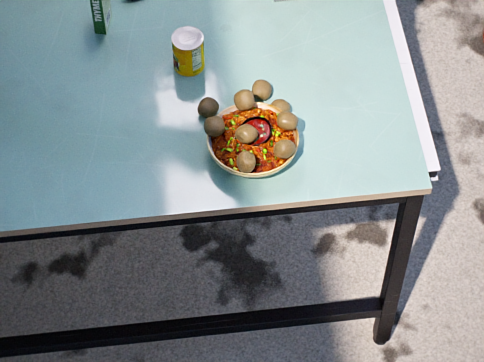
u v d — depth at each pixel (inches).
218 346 128.94
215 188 102.02
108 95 108.07
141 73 109.58
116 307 131.79
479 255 135.58
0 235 100.08
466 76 151.16
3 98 107.91
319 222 138.28
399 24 113.21
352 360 127.90
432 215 138.80
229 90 108.37
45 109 107.14
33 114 106.81
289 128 101.85
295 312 121.61
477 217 138.61
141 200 101.32
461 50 153.73
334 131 105.58
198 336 121.72
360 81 108.95
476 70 151.74
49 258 135.53
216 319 121.17
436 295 132.55
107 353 128.49
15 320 130.87
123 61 110.44
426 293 132.70
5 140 105.11
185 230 137.69
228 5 114.56
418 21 156.71
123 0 114.99
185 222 102.61
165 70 109.79
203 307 131.76
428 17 157.13
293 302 132.09
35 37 112.23
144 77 109.30
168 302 132.14
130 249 136.20
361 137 105.18
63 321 130.78
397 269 114.60
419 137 105.31
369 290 132.95
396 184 102.21
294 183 102.30
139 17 113.68
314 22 113.23
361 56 110.72
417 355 128.22
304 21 113.31
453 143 144.93
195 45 106.34
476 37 155.04
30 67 110.06
